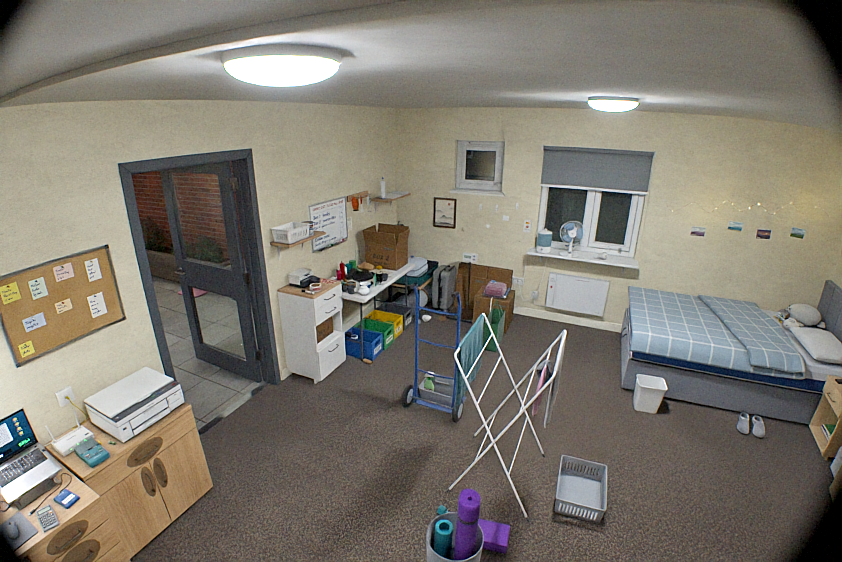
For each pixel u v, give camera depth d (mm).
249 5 583
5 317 1789
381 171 5026
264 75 966
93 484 1881
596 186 4395
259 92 2267
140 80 1378
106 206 2212
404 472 2866
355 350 4264
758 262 3932
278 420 3367
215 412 3439
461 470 2882
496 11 552
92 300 2205
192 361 4185
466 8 556
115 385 2288
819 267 3668
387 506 2596
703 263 4179
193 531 2358
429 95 2727
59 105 1876
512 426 3309
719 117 3695
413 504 2611
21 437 1743
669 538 2286
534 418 3397
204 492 2589
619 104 2343
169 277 6327
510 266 5125
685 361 3418
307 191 3829
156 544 2247
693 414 3365
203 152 2753
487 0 541
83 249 2130
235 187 3232
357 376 3968
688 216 4106
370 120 4619
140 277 2478
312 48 937
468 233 5219
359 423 3345
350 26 650
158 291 5947
